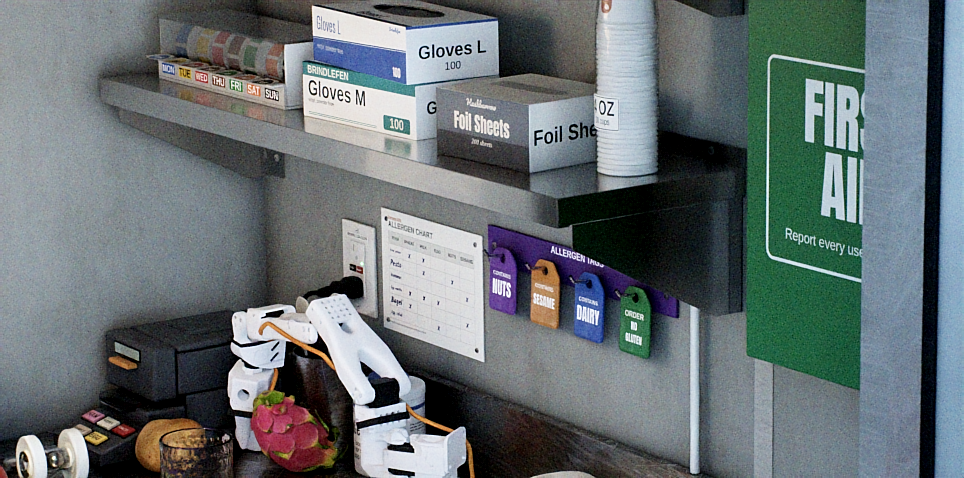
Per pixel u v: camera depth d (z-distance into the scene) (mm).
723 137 2834
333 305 3177
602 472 3052
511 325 3190
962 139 1632
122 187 3488
